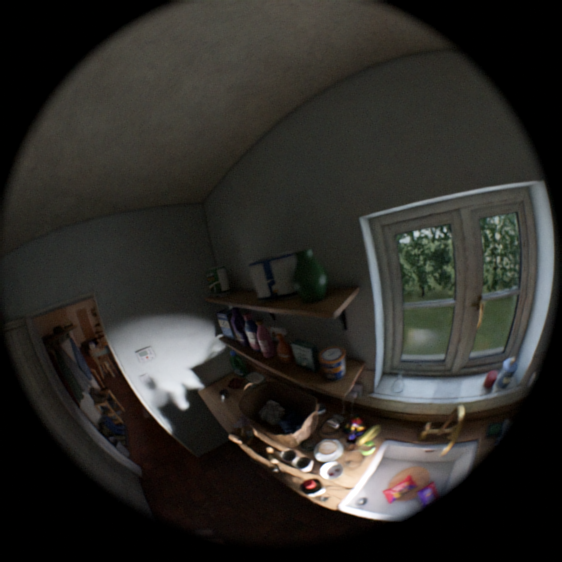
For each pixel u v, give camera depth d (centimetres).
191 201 132.3
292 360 79.2
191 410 101.8
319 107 48.9
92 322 460.4
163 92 26.1
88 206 56.7
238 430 68.1
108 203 70.1
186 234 131.4
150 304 103.1
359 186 50.7
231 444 107.3
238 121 58.4
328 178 58.3
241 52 20.6
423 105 21.4
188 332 121.1
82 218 61.2
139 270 100.2
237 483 52.7
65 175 23.1
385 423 48.3
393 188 42.3
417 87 18.3
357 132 43.7
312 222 68.9
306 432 54.5
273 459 44.1
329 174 57.4
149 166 63.7
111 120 22.4
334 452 40.0
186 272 128.3
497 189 15.8
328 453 40.4
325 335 76.9
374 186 46.9
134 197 83.5
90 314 460.5
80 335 380.2
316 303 56.0
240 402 76.7
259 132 71.0
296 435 50.9
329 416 69.7
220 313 125.1
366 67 25.6
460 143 18.5
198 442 91.0
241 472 67.9
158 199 103.5
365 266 56.6
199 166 86.1
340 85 38.0
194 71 23.1
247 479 59.0
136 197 84.9
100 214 74.1
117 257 87.6
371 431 43.7
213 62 22.0
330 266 67.6
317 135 55.0
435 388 39.2
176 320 116.0
